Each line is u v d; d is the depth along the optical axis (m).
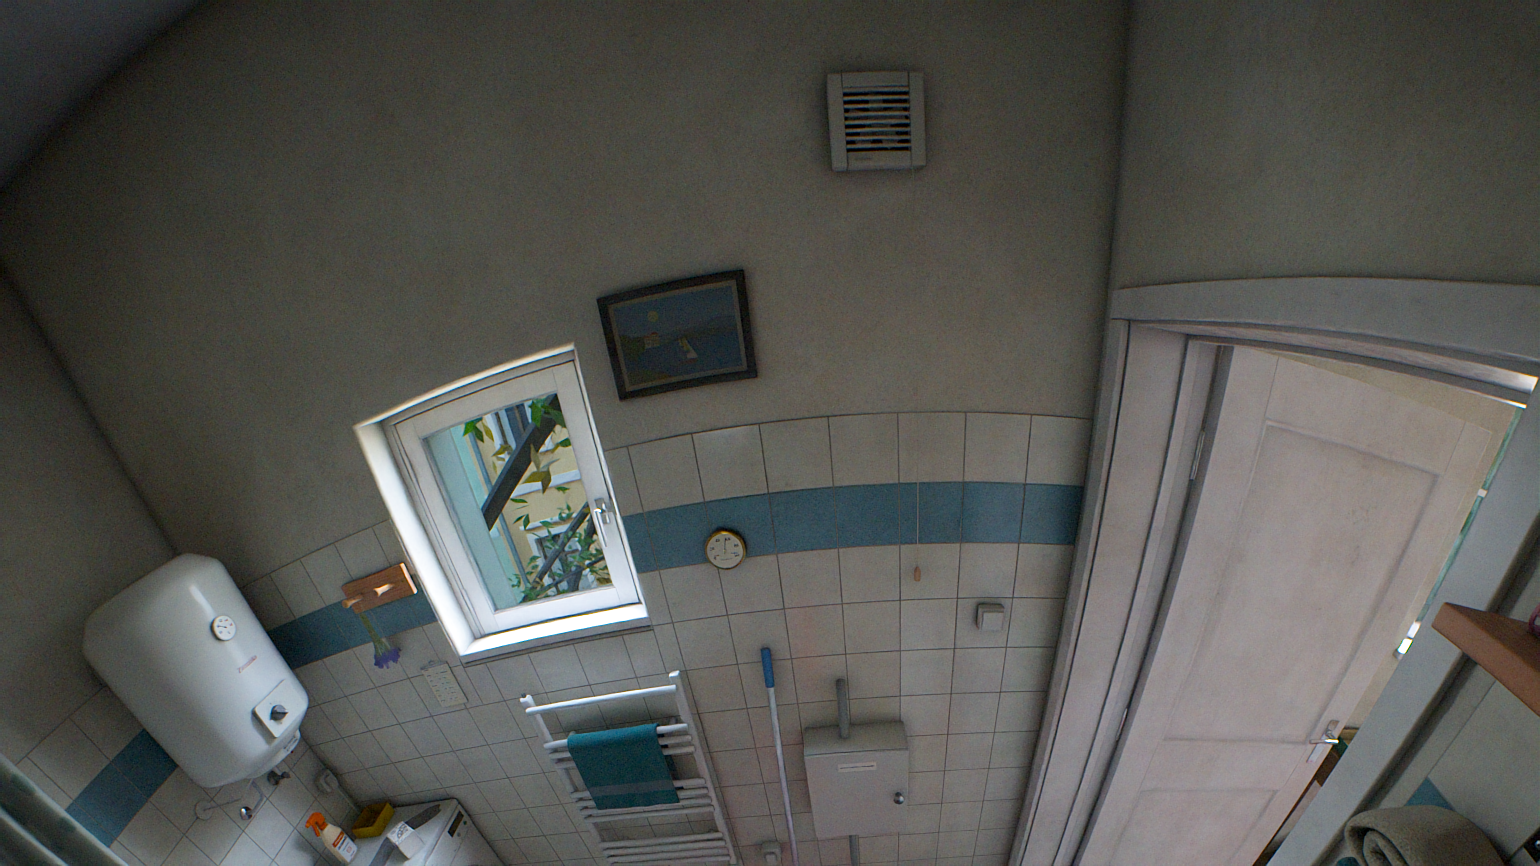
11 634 0.490
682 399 0.909
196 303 0.477
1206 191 0.401
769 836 1.983
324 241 0.494
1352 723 1.568
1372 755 0.450
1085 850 1.829
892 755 1.529
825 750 1.539
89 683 0.697
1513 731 0.286
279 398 0.698
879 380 0.901
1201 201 0.418
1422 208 0.187
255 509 0.871
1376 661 1.149
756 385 0.900
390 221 0.510
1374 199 0.220
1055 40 0.370
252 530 0.908
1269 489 0.870
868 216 0.646
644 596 1.260
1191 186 0.419
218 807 1.074
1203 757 1.482
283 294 0.540
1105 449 0.902
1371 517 0.859
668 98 0.452
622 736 1.488
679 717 1.562
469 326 0.713
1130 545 1.057
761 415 0.951
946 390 0.915
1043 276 0.718
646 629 1.337
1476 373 0.245
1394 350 0.295
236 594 0.882
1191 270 0.504
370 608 1.146
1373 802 0.470
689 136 0.510
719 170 0.565
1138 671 1.332
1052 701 1.452
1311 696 1.277
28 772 0.565
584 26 0.333
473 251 0.601
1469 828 0.317
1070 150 0.520
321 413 0.758
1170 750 1.469
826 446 1.007
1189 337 0.689
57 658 0.606
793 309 0.784
